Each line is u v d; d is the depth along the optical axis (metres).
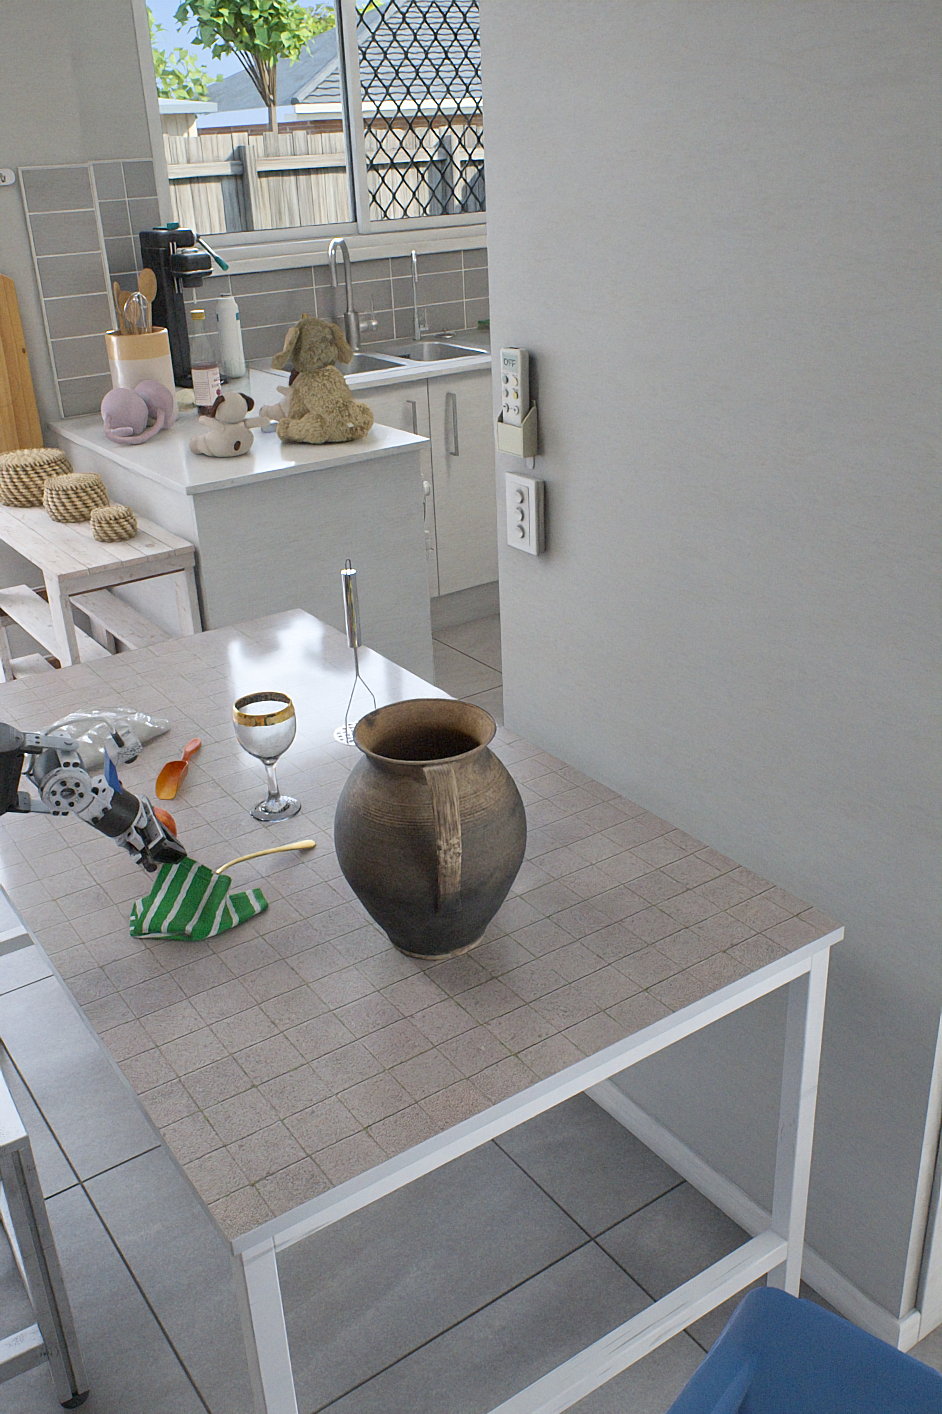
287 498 2.902
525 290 1.794
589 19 1.551
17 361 3.320
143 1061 1.311
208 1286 1.901
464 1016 1.356
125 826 1.468
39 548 2.829
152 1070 1.298
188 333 4.075
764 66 1.358
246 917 1.533
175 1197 2.064
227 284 4.098
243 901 1.575
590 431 1.760
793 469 1.476
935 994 1.515
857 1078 1.667
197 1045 1.331
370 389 3.837
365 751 1.342
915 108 1.227
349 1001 1.387
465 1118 1.216
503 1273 1.900
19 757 1.380
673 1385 1.720
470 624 4.381
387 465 3.028
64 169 3.260
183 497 2.814
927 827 1.456
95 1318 1.858
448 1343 1.794
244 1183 1.152
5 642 3.326
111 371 3.297
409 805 1.334
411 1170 1.209
